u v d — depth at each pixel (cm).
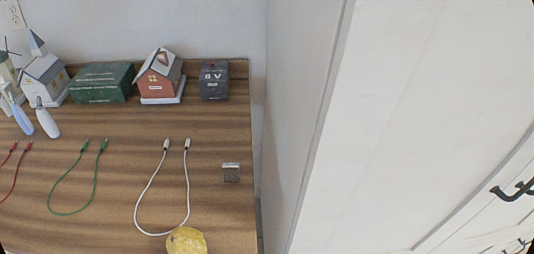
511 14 18.6
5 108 66.2
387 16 17.8
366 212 41.2
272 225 78.2
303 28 31.5
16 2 63.1
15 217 45.2
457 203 43.3
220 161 60.2
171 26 76.2
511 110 27.1
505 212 51.8
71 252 41.9
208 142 64.6
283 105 49.6
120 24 74.0
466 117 27.2
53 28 71.7
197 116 72.1
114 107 73.8
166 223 48.1
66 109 72.3
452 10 18.4
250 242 46.1
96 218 47.6
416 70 22.3
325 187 33.1
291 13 39.0
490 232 60.8
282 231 55.5
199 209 50.7
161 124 69.0
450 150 31.3
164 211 49.9
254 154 121.2
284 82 47.7
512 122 28.7
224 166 52.2
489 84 24.0
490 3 18.0
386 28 18.5
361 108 23.9
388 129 27.4
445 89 24.1
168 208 50.5
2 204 46.7
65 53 78.1
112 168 57.1
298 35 34.5
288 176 45.8
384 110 24.3
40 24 70.1
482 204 43.6
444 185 37.8
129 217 48.4
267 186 93.7
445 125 27.8
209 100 77.3
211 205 51.5
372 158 30.9
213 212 50.4
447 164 33.6
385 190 36.7
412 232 50.6
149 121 69.7
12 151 58.6
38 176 53.7
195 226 48.0
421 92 24.1
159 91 72.4
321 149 27.6
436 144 30.1
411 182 35.9
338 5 19.6
